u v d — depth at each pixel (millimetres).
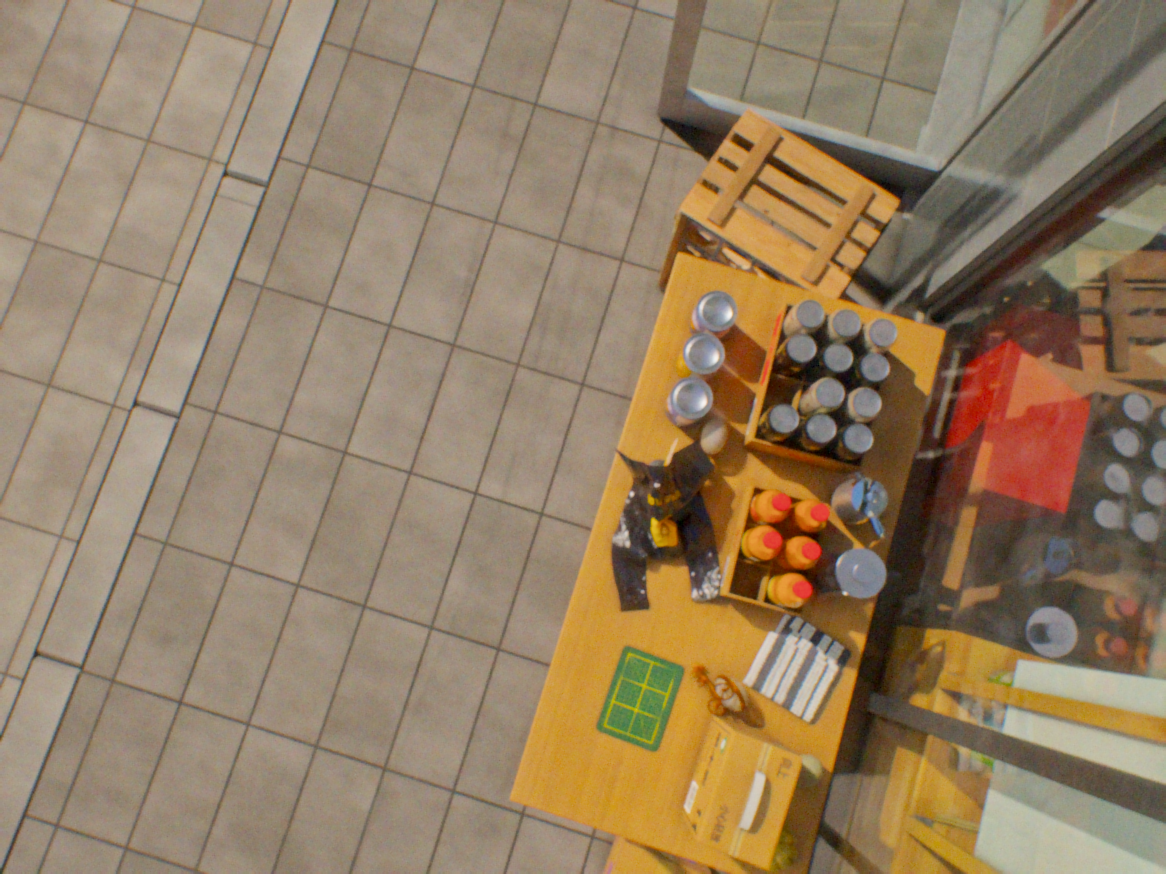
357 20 2931
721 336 1961
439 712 2611
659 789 1871
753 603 1879
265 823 2566
